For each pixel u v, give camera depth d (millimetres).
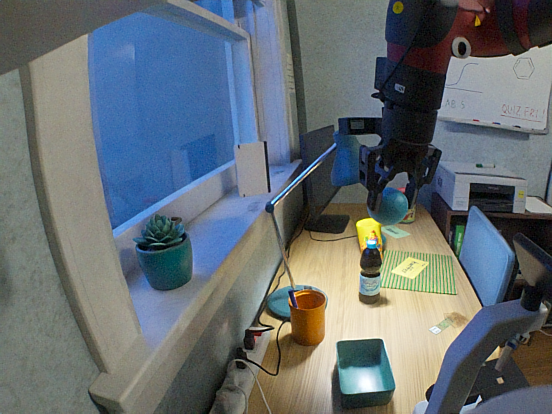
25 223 223
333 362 670
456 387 367
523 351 1416
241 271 794
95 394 285
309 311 686
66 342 269
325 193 1286
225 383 596
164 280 459
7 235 203
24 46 118
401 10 292
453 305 791
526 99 1221
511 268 692
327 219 1440
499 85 1240
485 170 1289
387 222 493
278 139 1297
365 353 665
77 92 255
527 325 325
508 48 312
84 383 286
